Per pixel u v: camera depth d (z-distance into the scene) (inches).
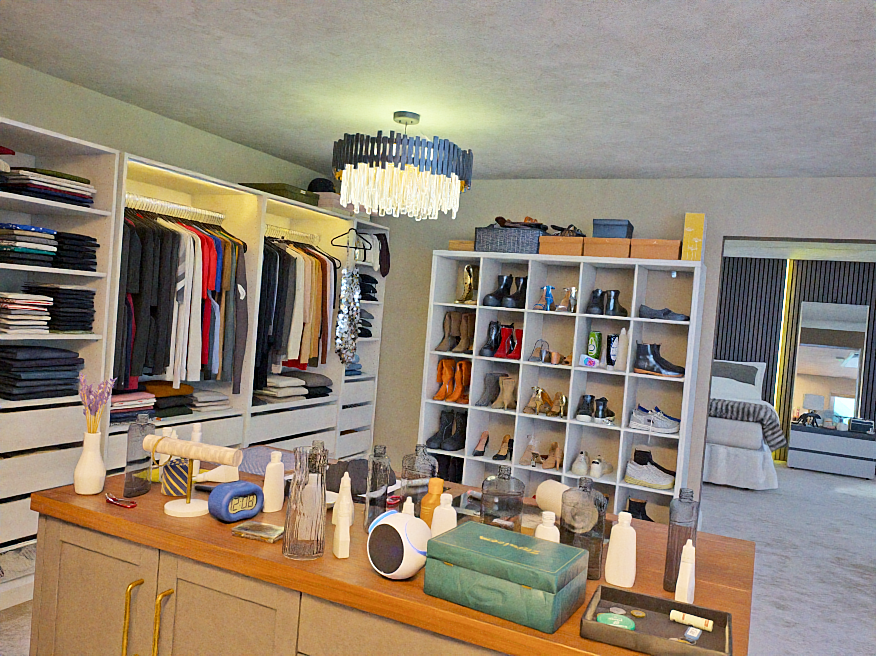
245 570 52.41
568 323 197.37
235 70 125.43
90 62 127.65
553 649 42.24
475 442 197.97
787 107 121.00
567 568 44.63
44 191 115.65
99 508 60.24
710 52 99.89
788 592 151.67
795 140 140.76
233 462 59.55
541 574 43.51
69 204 118.97
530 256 185.31
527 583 43.97
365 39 105.65
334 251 200.97
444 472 202.81
